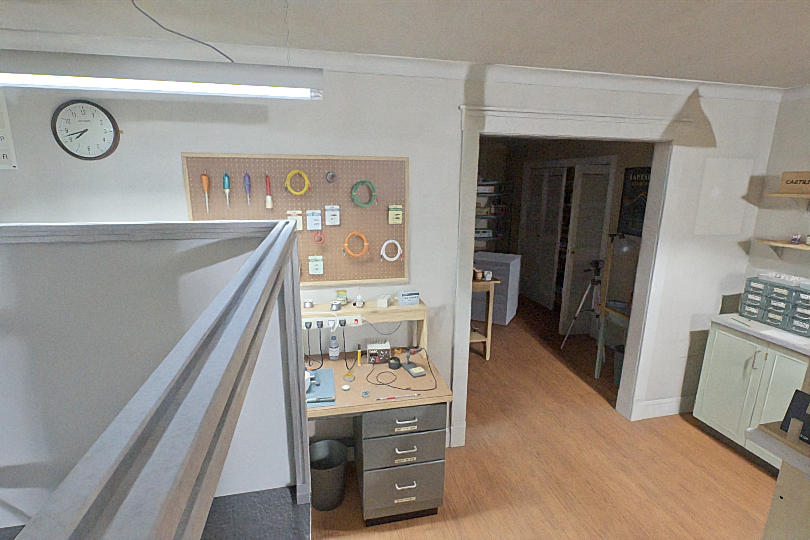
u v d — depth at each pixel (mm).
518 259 5170
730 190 2776
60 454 1031
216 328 289
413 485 1987
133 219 2007
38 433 1008
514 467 2532
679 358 3025
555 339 4605
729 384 2651
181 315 1020
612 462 2581
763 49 1861
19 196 1878
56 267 933
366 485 1958
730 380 2644
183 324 1026
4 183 1854
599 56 2004
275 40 1817
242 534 1033
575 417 3076
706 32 1664
